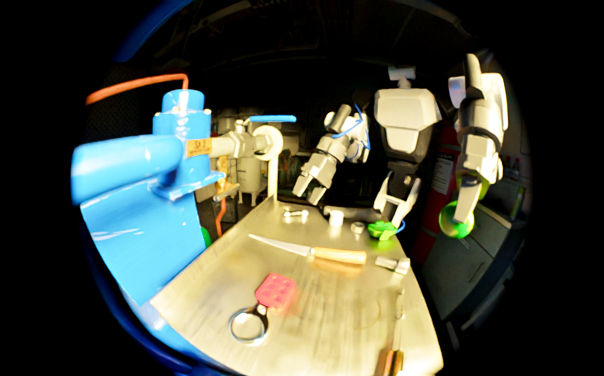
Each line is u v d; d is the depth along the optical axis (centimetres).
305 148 239.2
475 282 36.8
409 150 50.0
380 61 132.7
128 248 11.2
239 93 236.6
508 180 41.7
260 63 170.6
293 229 36.9
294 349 10.5
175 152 9.4
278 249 29.2
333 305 17.2
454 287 52.3
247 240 30.7
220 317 12.9
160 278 16.1
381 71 172.6
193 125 16.5
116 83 51.2
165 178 15.7
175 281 13.6
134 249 12.3
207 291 16.3
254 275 21.8
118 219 10.2
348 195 204.8
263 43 130.6
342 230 37.5
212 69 181.7
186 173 17.2
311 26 98.8
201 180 19.8
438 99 35.5
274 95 198.8
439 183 98.7
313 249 27.8
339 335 12.3
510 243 25.1
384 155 214.7
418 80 158.9
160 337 8.2
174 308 11.3
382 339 10.7
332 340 11.7
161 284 16.0
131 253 11.6
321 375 7.1
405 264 20.9
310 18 86.2
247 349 9.6
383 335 11.2
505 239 26.6
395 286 19.2
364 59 137.8
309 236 34.5
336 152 41.3
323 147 41.9
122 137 80.3
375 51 125.0
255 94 225.8
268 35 93.6
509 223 25.6
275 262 25.5
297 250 28.8
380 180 185.6
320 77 171.2
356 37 106.9
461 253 58.4
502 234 29.1
